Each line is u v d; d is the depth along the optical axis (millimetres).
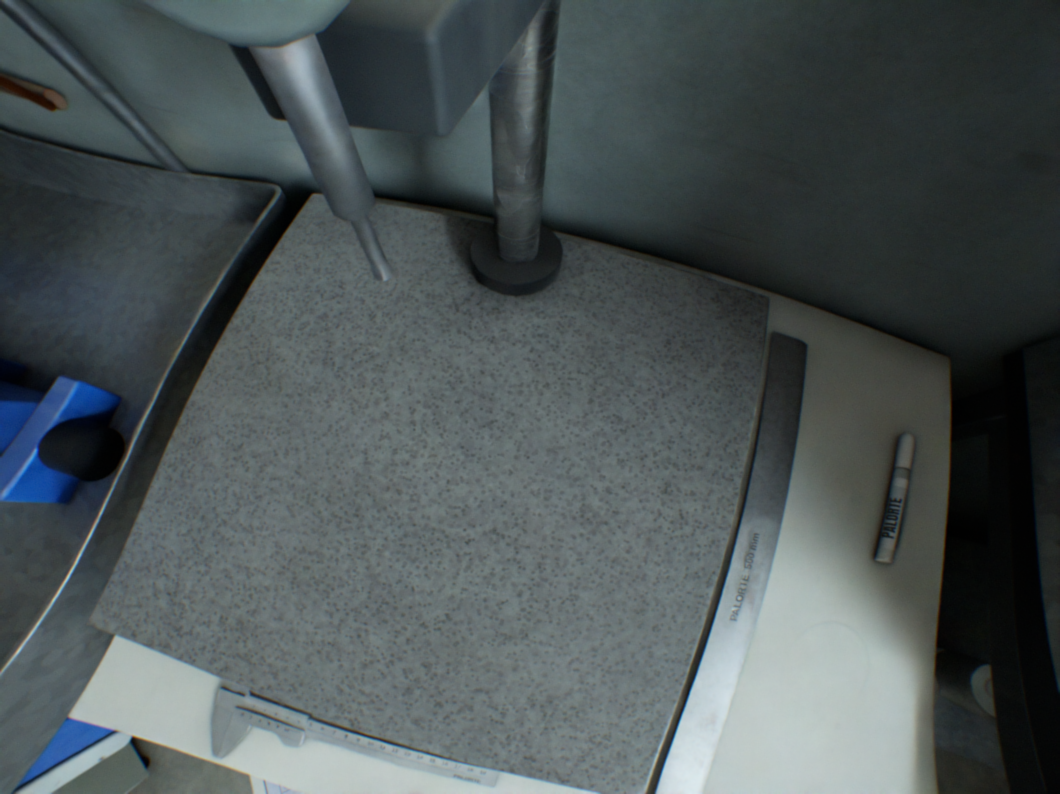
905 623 359
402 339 360
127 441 441
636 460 338
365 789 310
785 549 379
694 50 243
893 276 373
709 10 219
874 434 413
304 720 319
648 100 289
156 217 532
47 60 383
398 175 441
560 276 381
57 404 385
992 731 856
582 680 291
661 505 329
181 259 511
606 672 293
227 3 54
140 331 480
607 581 312
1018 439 373
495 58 101
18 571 396
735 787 317
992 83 219
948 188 275
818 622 359
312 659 288
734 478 336
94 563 342
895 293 393
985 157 250
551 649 297
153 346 475
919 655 350
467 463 334
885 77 226
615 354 362
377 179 453
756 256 419
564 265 384
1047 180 255
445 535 318
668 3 221
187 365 401
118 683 324
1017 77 215
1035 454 356
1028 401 374
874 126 252
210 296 402
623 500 329
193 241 520
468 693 286
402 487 327
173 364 382
